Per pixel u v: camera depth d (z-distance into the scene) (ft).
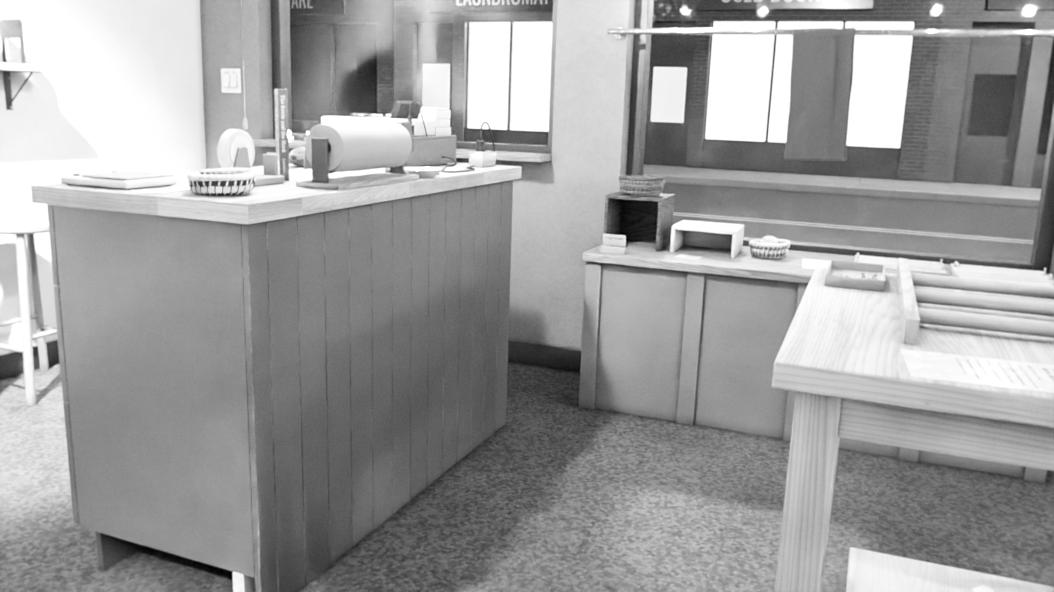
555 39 11.898
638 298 10.358
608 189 11.696
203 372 5.972
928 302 4.955
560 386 11.658
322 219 6.361
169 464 6.260
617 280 10.417
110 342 6.263
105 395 6.384
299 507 6.483
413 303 7.800
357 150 6.727
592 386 10.750
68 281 6.315
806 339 4.172
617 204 11.264
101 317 6.252
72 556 6.948
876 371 3.681
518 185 12.181
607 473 8.922
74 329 6.382
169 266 5.914
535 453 9.378
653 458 9.345
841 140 10.205
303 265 6.206
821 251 11.079
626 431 10.106
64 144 11.667
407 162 8.684
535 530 7.669
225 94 13.808
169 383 6.113
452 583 6.772
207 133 14.085
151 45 12.873
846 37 9.983
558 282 12.219
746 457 9.451
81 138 11.910
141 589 6.524
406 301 7.676
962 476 9.110
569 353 12.310
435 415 8.464
